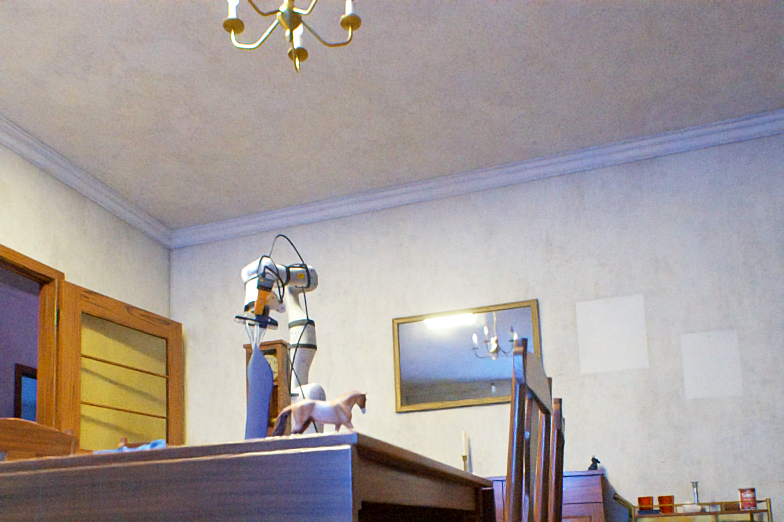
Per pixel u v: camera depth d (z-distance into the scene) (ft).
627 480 12.050
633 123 11.836
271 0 8.802
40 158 11.833
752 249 11.774
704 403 11.780
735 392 11.645
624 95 11.049
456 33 9.518
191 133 11.623
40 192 11.954
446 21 9.286
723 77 10.695
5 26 9.067
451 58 10.020
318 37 6.908
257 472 3.720
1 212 11.121
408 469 5.173
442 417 13.203
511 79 10.544
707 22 9.496
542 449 5.132
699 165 12.173
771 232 11.706
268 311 6.385
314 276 7.526
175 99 10.708
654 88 10.900
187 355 15.146
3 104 10.666
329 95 10.758
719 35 9.761
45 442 6.441
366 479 4.232
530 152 12.629
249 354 14.192
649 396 12.068
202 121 11.301
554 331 12.692
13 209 11.360
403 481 5.020
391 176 13.290
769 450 11.402
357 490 3.597
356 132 11.782
